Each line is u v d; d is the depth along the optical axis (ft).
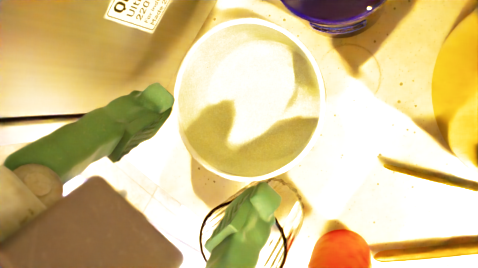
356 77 1.011
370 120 1.008
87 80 0.789
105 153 0.514
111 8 0.710
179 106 0.938
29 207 0.291
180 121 0.933
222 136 1.065
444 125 0.843
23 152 0.376
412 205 0.987
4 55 0.553
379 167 1.010
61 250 0.217
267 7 1.076
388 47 0.974
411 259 0.921
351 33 0.949
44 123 0.751
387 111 0.991
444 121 0.828
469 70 0.582
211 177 1.182
